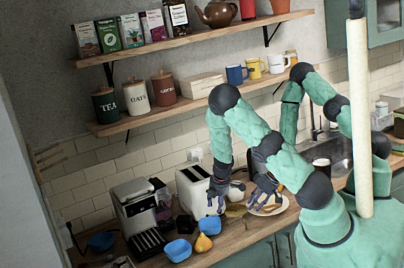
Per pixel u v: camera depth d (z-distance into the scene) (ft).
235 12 6.127
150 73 6.059
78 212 5.949
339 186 5.955
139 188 4.971
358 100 3.614
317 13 7.410
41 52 5.253
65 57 5.413
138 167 6.270
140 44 5.364
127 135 5.831
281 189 6.002
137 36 5.320
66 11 5.293
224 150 4.321
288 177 3.606
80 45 4.998
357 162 3.854
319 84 4.636
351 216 3.977
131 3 5.690
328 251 3.803
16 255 2.631
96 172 5.951
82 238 5.845
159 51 6.053
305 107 7.736
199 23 6.278
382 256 3.638
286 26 7.124
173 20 5.586
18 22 5.047
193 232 5.469
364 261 3.637
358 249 3.700
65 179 5.746
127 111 5.899
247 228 5.291
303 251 4.171
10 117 2.748
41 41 5.225
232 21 6.561
